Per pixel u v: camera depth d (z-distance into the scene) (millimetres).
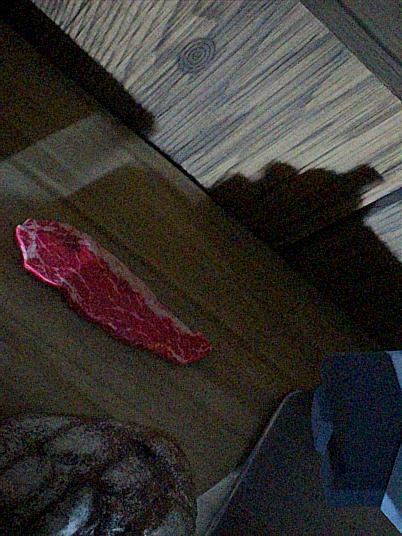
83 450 462
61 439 459
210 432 608
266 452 607
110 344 586
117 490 461
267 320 660
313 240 666
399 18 215
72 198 601
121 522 460
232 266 656
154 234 628
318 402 147
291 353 663
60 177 601
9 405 540
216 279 645
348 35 225
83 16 583
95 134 625
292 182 619
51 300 573
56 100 616
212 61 564
